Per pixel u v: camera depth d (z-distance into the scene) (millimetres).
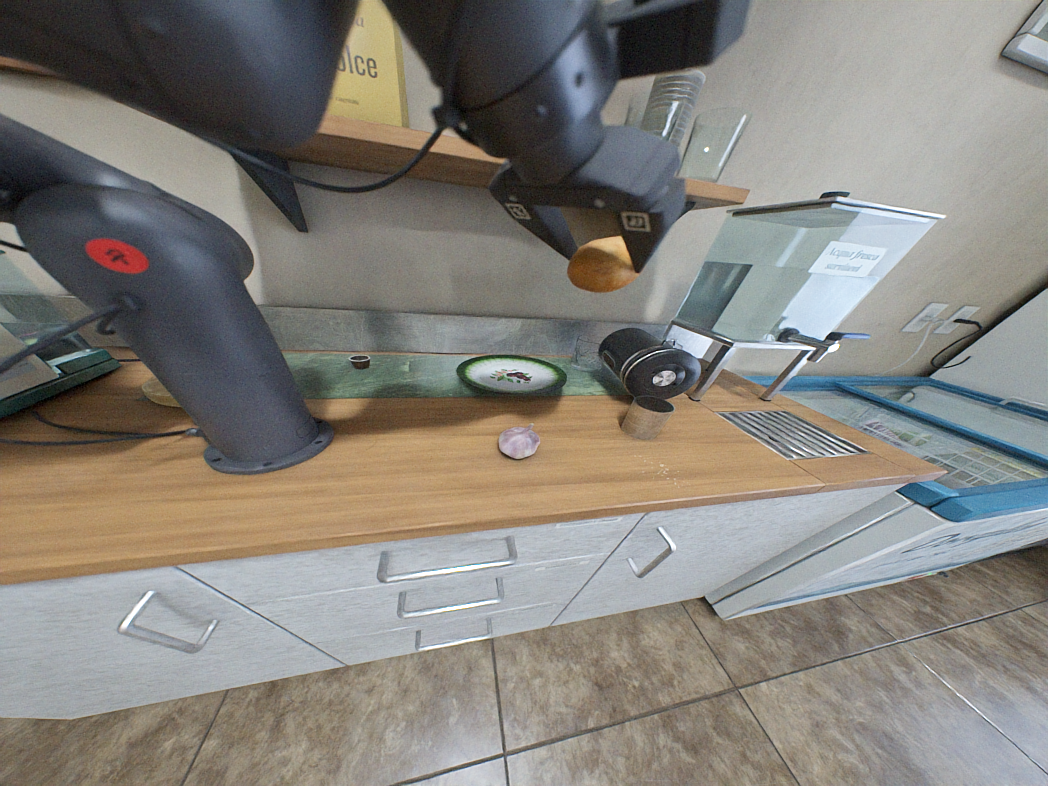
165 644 310
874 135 581
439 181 504
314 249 547
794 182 614
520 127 138
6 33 91
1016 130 621
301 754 628
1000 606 1073
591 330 760
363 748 643
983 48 518
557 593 583
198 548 245
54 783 570
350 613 449
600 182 167
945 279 870
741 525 491
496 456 388
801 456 501
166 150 432
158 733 636
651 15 137
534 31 108
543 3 102
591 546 434
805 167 598
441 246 580
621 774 643
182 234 196
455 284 634
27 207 165
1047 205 759
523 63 115
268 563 301
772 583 749
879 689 820
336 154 394
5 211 192
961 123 593
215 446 339
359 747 644
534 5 102
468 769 630
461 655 803
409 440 402
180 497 288
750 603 807
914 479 451
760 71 487
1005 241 814
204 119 113
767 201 630
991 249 824
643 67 155
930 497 498
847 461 454
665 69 151
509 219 569
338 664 671
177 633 383
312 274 574
